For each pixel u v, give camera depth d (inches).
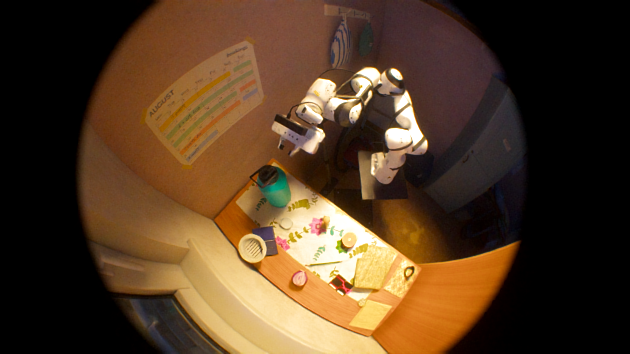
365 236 27.23
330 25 20.56
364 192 34.65
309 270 24.96
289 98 28.60
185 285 9.13
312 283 23.74
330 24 20.31
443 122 46.84
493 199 23.55
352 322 18.32
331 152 74.73
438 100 42.01
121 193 5.66
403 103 23.32
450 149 48.39
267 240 27.39
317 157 62.68
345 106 19.73
